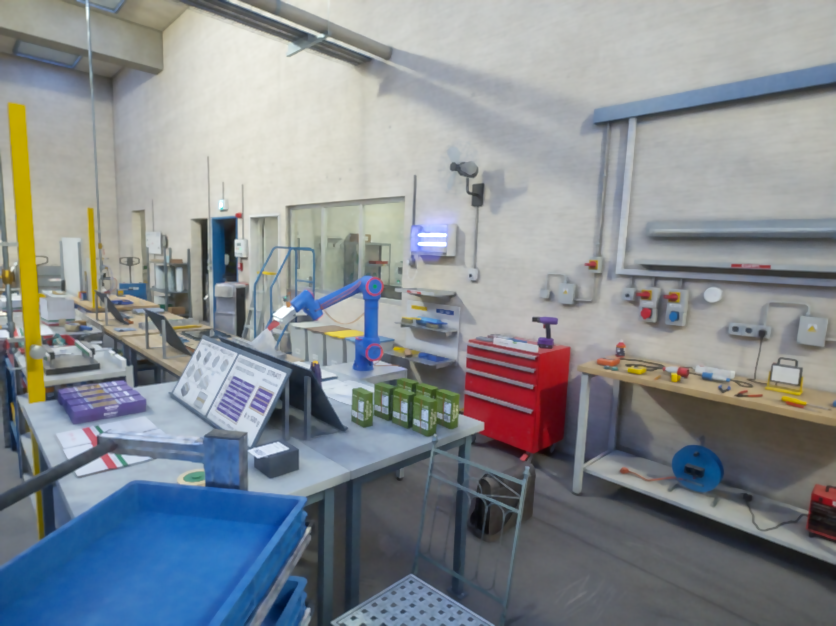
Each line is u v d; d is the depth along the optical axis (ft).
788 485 9.521
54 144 40.801
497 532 8.939
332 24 15.111
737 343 9.982
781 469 9.585
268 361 6.506
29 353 7.399
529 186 13.262
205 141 29.014
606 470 10.711
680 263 10.329
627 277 11.511
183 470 5.327
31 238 7.253
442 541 8.854
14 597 2.529
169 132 33.372
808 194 9.008
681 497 9.610
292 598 3.171
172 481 5.073
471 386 13.057
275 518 3.296
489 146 14.134
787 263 9.301
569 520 9.710
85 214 42.893
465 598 7.414
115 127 43.266
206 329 13.787
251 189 25.133
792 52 9.039
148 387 8.314
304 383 6.237
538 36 12.768
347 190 19.207
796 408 7.881
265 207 24.173
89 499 4.664
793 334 9.307
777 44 9.190
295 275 22.085
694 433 10.682
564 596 7.535
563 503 10.370
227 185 27.200
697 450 9.540
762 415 9.753
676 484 10.077
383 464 5.812
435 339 16.186
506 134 13.685
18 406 10.046
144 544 3.049
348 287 10.287
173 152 33.067
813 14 8.790
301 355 19.676
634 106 10.950
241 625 2.379
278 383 6.120
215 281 29.562
